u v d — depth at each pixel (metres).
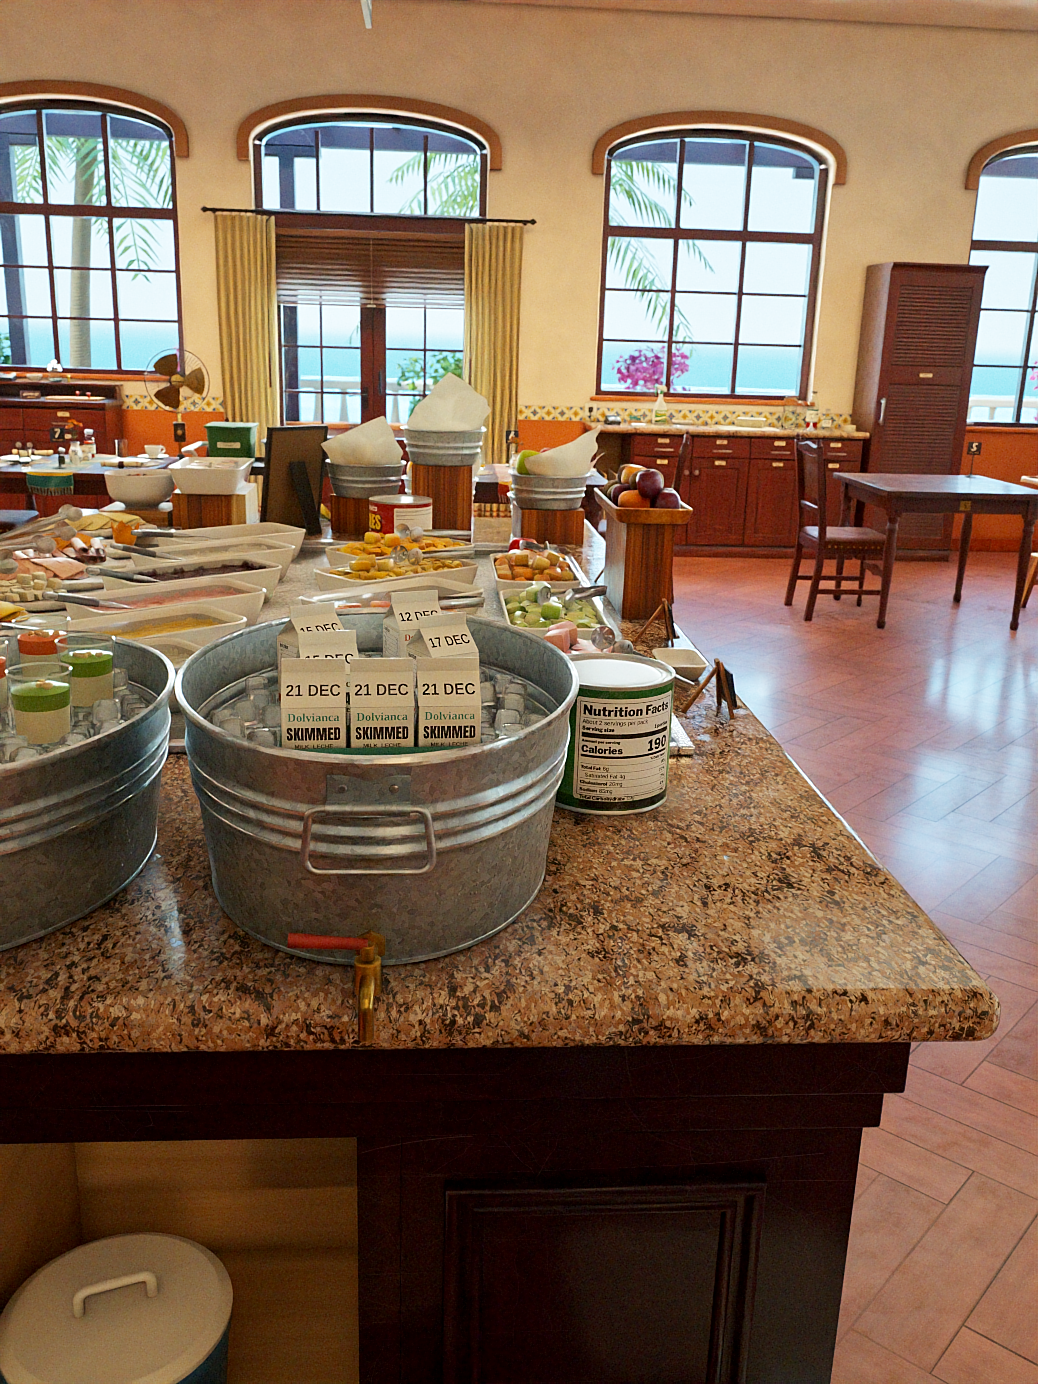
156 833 1.271
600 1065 1.062
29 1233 1.540
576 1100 1.085
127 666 1.371
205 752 1.034
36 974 0.998
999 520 9.222
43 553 2.621
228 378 8.412
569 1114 1.089
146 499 3.287
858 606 7.124
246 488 3.368
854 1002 1.006
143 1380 1.293
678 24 8.096
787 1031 1.002
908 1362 1.791
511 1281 1.151
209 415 8.593
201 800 1.075
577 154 8.280
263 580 2.419
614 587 2.457
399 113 8.163
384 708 1.042
